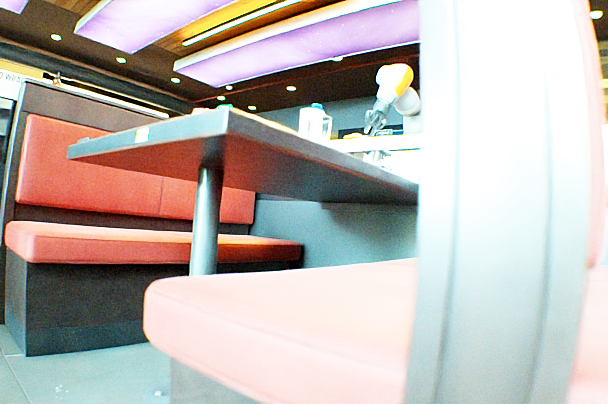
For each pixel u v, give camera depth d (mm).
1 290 1263
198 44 5038
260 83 6534
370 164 1005
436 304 268
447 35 287
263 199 2445
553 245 222
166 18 3810
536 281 226
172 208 1926
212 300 464
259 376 381
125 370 1111
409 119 1996
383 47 4197
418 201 1582
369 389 304
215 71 5344
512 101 250
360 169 958
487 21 266
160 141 713
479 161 262
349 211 2051
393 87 1683
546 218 228
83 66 5901
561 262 217
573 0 259
